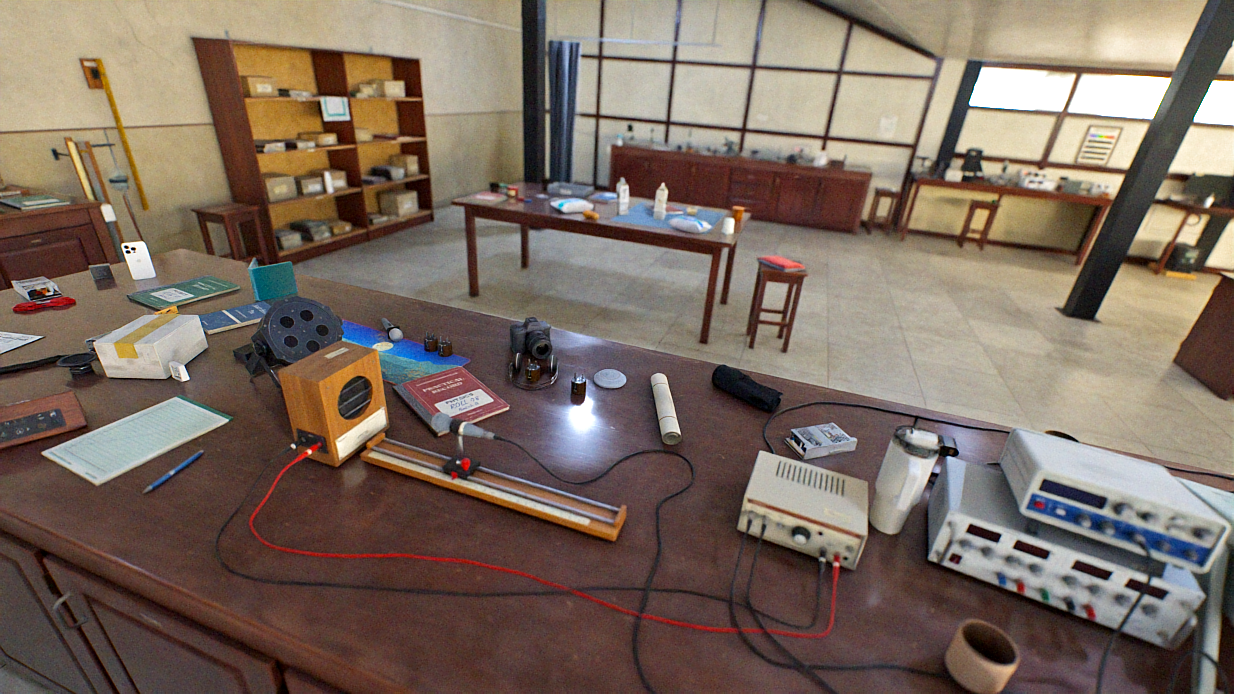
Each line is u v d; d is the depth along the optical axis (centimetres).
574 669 82.9
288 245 489.1
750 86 786.2
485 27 744.9
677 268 562.9
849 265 618.1
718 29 772.6
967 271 629.6
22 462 114.9
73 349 158.5
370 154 596.8
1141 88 1029.3
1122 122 668.4
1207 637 86.3
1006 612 97.8
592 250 601.0
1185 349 420.7
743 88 792.5
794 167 747.8
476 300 446.2
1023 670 87.8
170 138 410.7
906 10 573.2
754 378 171.4
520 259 553.7
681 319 439.9
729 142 769.6
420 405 142.0
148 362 144.8
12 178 333.8
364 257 525.3
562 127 707.1
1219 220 673.2
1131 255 719.3
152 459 118.5
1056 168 706.8
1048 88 1044.2
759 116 800.2
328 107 491.0
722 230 385.6
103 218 317.8
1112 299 570.2
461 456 116.6
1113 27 544.9
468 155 768.3
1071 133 689.0
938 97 718.7
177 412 133.5
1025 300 546.8
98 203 312.5
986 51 657.2
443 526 107.0
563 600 93.7
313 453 120.5
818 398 162.7
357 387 123.5
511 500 111.5
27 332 165.7
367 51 566.2
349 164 540.6
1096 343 455.2
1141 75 644.1
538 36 571.4
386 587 93.2
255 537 101.3
